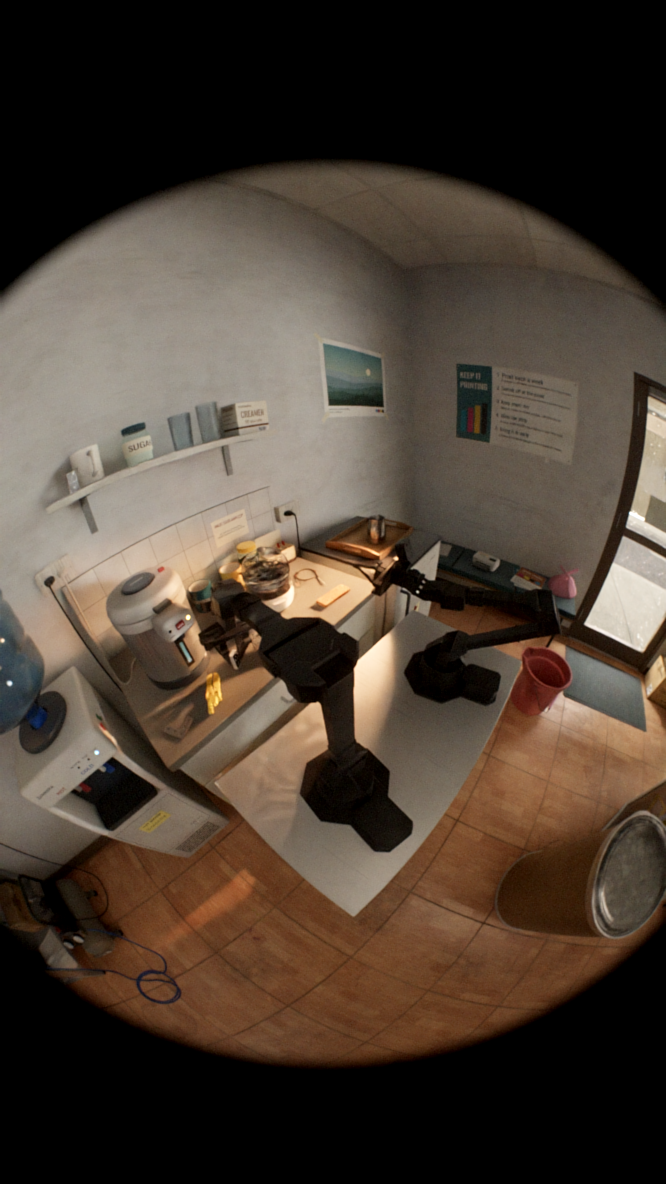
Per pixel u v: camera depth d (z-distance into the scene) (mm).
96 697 631
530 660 1387
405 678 826
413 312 1109
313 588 969
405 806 529
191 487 791
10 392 199
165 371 522
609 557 1258
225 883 784
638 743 916
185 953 440
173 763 493
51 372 265
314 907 714
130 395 489
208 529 897
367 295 838
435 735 666
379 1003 277
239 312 547
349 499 1478
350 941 572
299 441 1051
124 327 337
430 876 778
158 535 757
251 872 841
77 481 419
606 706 1207
